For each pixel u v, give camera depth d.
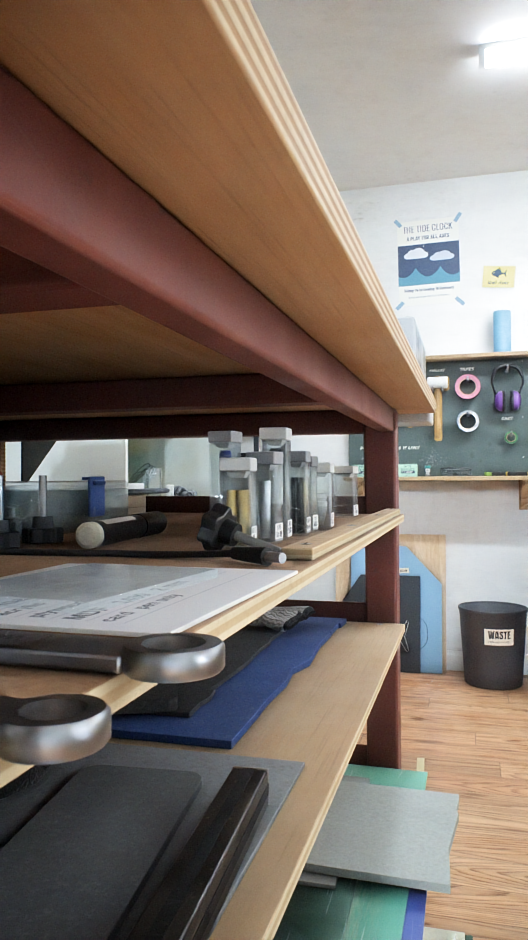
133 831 0.363
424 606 3.558
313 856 0.664
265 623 0.822
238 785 0.380
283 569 0.368
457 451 3.558
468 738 2.638
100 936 0.280
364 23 2.370
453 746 2.560
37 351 0.501
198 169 0.208
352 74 2.670
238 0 0.153
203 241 0.271
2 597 0.277
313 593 3.773
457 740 2.618
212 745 0.497
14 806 0.403
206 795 0.415
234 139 0.189
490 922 1.548
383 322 0.415
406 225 3.665
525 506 3.457
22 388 0.668
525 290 3.511
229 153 0.198
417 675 3.480
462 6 2.288
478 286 3.570
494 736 2.656
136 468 2.659
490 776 2.302
